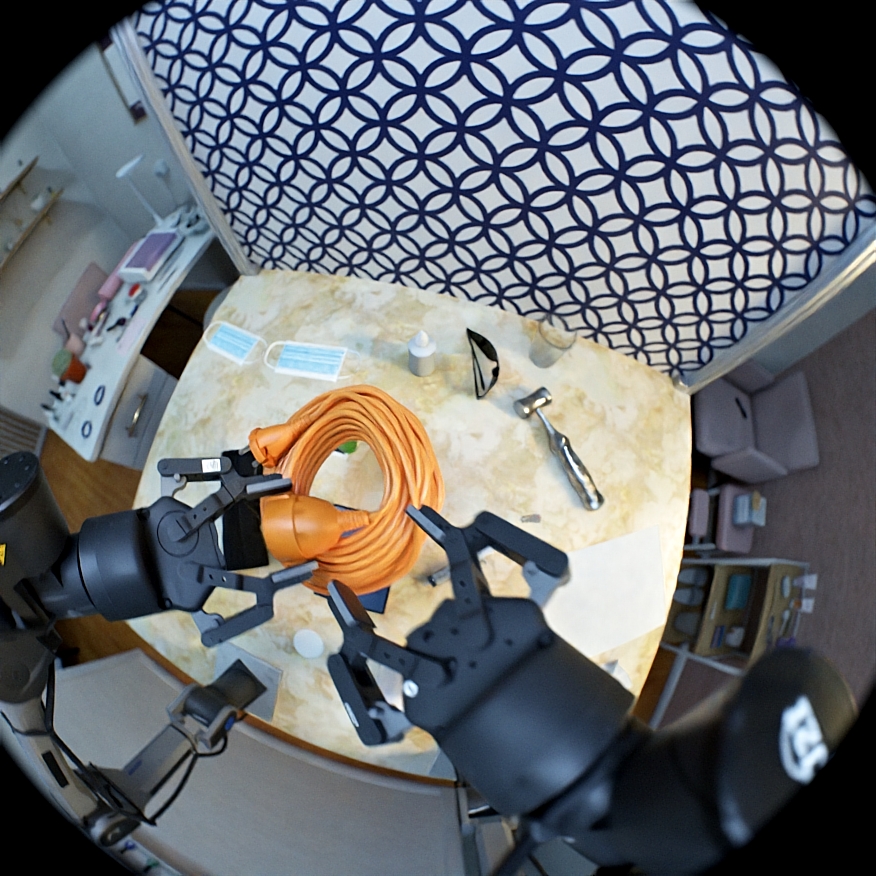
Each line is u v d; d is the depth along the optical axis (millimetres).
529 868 525
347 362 578
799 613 429
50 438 1424
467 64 170
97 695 530
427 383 565
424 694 111
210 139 283
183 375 583
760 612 655
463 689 107
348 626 158
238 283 653
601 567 471
